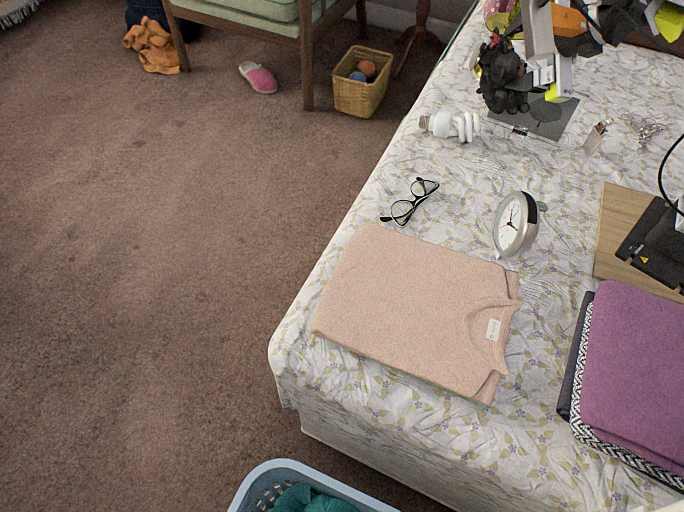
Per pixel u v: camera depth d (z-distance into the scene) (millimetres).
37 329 1255
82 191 1564
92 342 1235
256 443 1089
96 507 1004
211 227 1480
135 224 1482
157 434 1097
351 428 711
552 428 585
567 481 553
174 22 1813
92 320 1274
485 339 628
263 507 1010
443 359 605
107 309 1296
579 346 627
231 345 1237
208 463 1061
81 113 1814
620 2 510
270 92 1903
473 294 667
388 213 797
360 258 697
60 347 1225
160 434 1097
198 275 1369
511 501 637
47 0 2353
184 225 1483
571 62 625
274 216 1512
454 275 683
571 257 747
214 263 1396
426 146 904
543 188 841
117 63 2026
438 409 598
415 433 602
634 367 548
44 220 1485
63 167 1631
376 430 655
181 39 1879
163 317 1284
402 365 596
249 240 1451
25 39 2129
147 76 1971
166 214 1509
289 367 646
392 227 778
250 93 1912
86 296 1319
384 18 2211
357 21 2097
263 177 1619
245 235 1463
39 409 1127
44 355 1211
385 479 1048
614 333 577
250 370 1196
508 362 639
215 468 1055
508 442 575
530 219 659
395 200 816
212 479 1041
